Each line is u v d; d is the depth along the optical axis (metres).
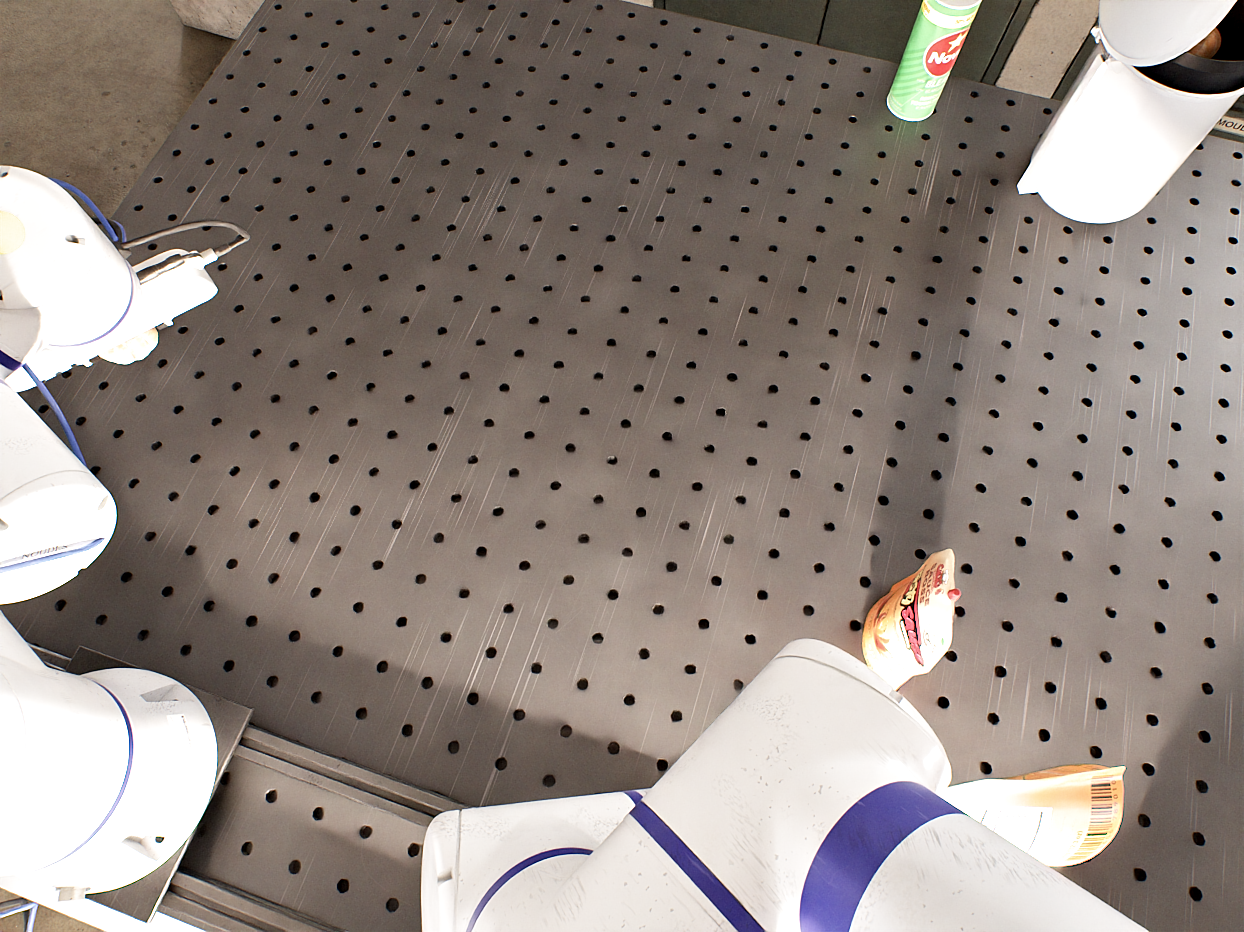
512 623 0.898
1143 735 0.850
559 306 1.055
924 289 1.062
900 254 1.084
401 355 1.028
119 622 0.900
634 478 0.963
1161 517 0.941
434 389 1.009
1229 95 0.889
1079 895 0.293
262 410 0.999
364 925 0.786
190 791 0.769
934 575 0.743
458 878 0.437
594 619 0.899
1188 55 0.858
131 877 0.754
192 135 1.169
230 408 1.001
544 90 1.199
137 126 2.102
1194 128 0.933
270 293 1.065
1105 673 0.874
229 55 1.229
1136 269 1.073
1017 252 1.084
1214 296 1.056
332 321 1.048
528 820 0.473
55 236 0.567
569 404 1.001
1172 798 0.826
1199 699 0.863
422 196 1.125
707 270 1.075
